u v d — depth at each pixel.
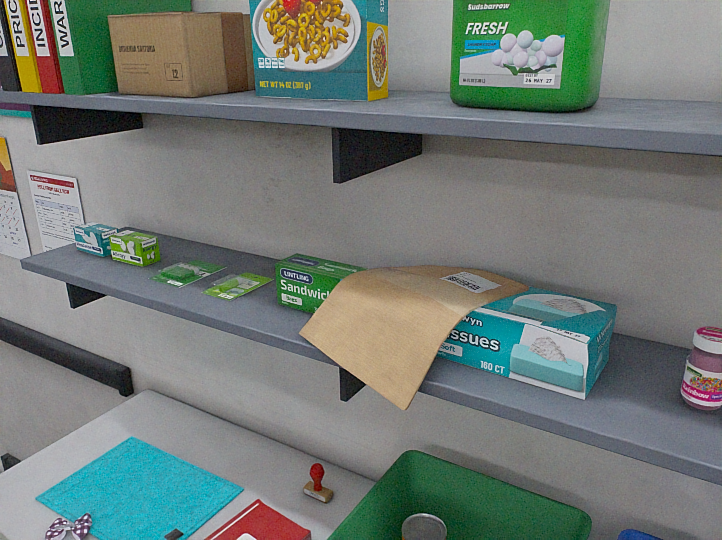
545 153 0.908
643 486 0.991
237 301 1.062
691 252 0.844
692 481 0.945
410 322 0.833
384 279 0.925
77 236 1.316
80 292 1.293
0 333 1.995
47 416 2.067
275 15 0.861
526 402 0.759
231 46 0.970
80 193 1.564
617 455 0.998
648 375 0.813
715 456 0.658
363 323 0.879
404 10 0.954
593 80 0.686
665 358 0.854
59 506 1.248
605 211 0.888
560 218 0.926
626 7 0.794
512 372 0.807
